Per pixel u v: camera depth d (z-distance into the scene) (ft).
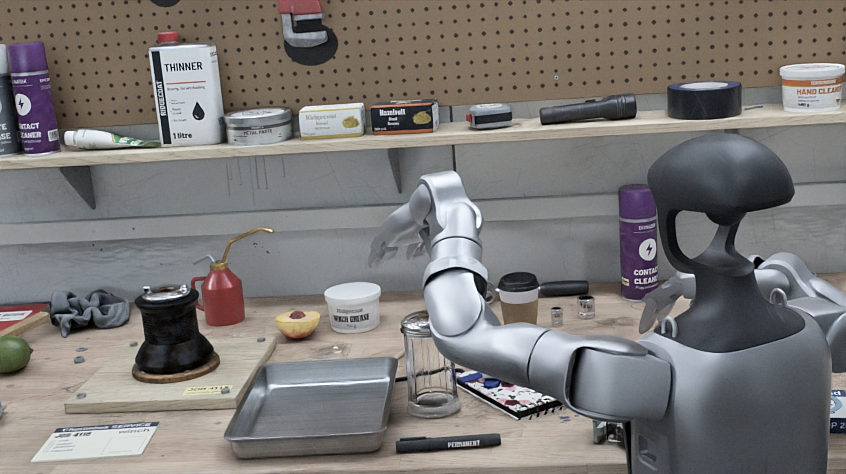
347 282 6.920
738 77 6.311
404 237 4.474
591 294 6.498
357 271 6.895
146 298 5.438
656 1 6.247
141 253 6.998
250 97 6.601
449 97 6.492
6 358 5.786
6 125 6.493
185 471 4.567
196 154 6.286
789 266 4.331
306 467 4.521
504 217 6.644
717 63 6.302
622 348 3.454
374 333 6.096
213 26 6.514
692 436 3.460
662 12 6.259
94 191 6.922
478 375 5.242
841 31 6.196
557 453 4.479
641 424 3.681
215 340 5.995
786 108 6.085
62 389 5.600
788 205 6.469
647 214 6.170
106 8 6.546
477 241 4.091
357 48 6.469
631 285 6.285
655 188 3.606
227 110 6.634
